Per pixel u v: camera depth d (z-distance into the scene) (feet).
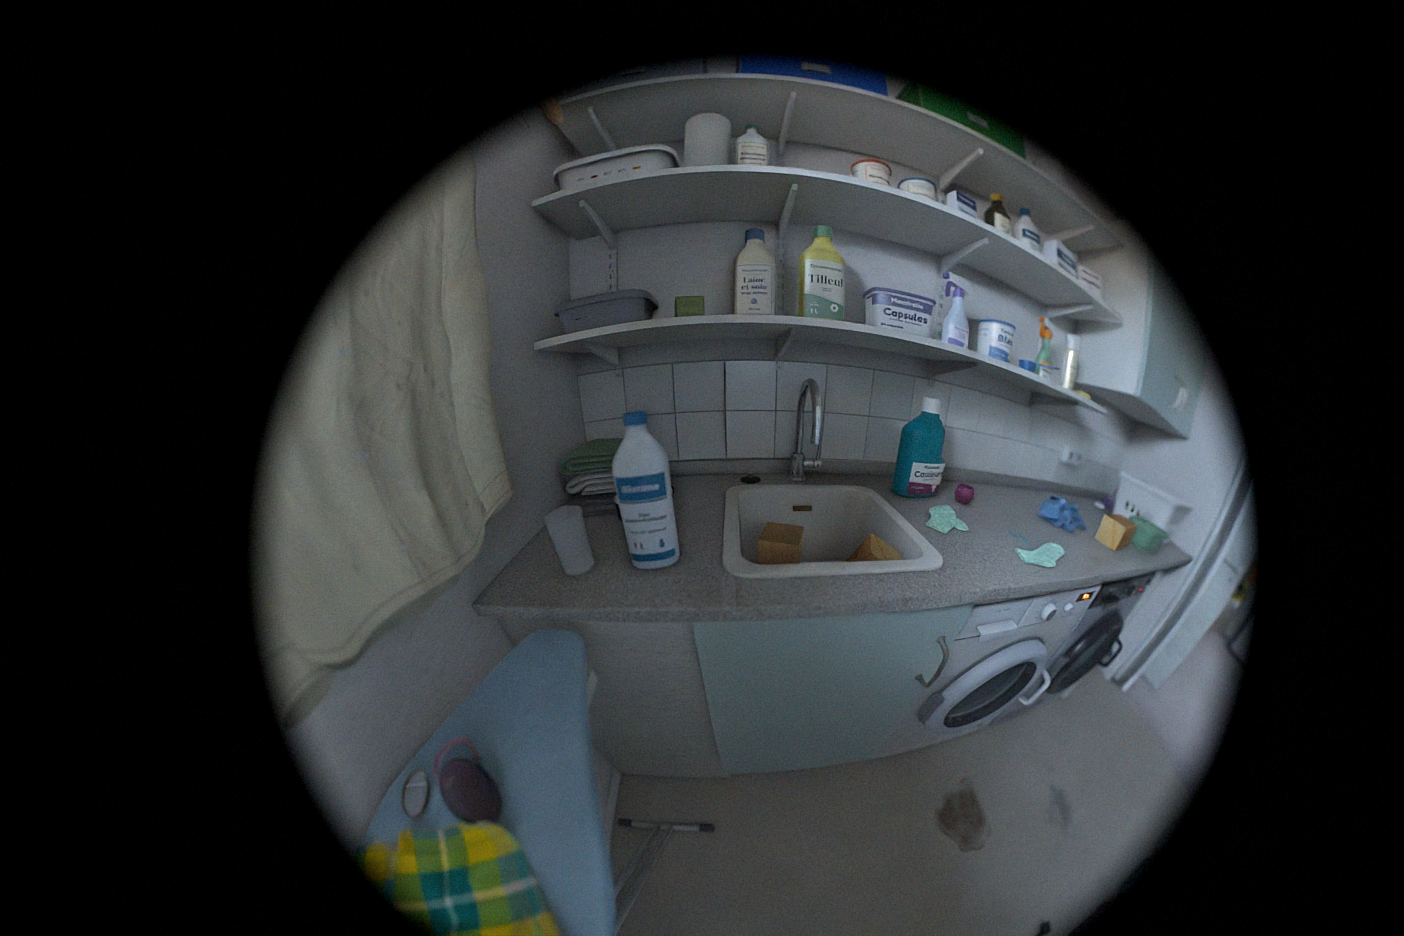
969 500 2.496
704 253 1.910
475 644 1.301
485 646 1.383
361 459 0.435
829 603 1.398
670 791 2.861
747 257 1.614
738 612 1.390
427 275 0.451
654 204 1.338
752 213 1.591
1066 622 2.010
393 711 0.670
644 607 1.362
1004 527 2.163
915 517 2.244
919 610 1.551
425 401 0.663
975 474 3.182
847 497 2.728
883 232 1.669
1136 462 2.763
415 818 0.420
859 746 2.617
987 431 2.894
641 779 2.950
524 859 0.468
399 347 0.465
